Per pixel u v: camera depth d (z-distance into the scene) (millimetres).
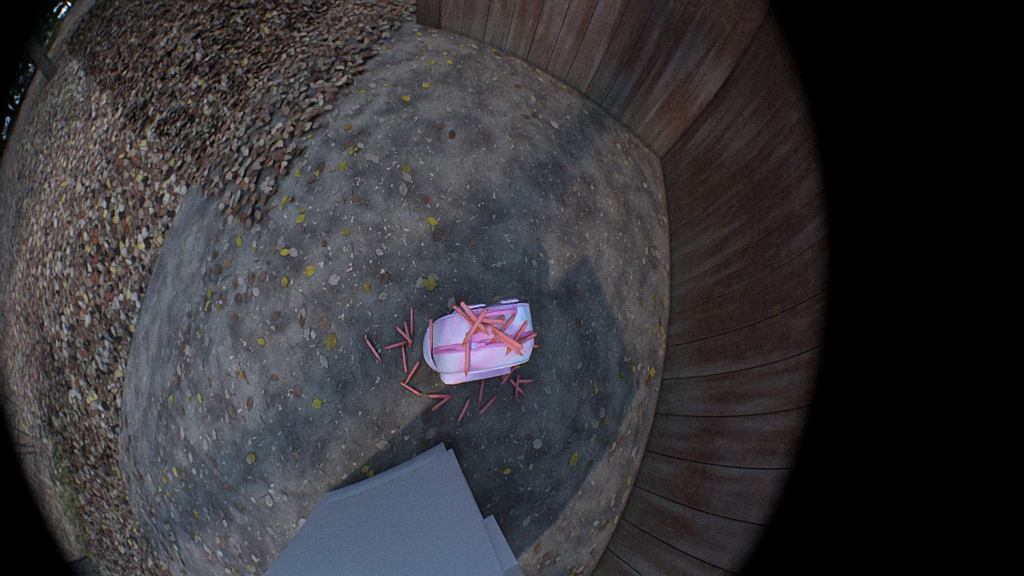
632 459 763
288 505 815
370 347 1016
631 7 693
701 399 501
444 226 1165
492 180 1229
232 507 781
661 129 1122
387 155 1291
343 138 1340
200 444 873
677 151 1056
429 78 1467
